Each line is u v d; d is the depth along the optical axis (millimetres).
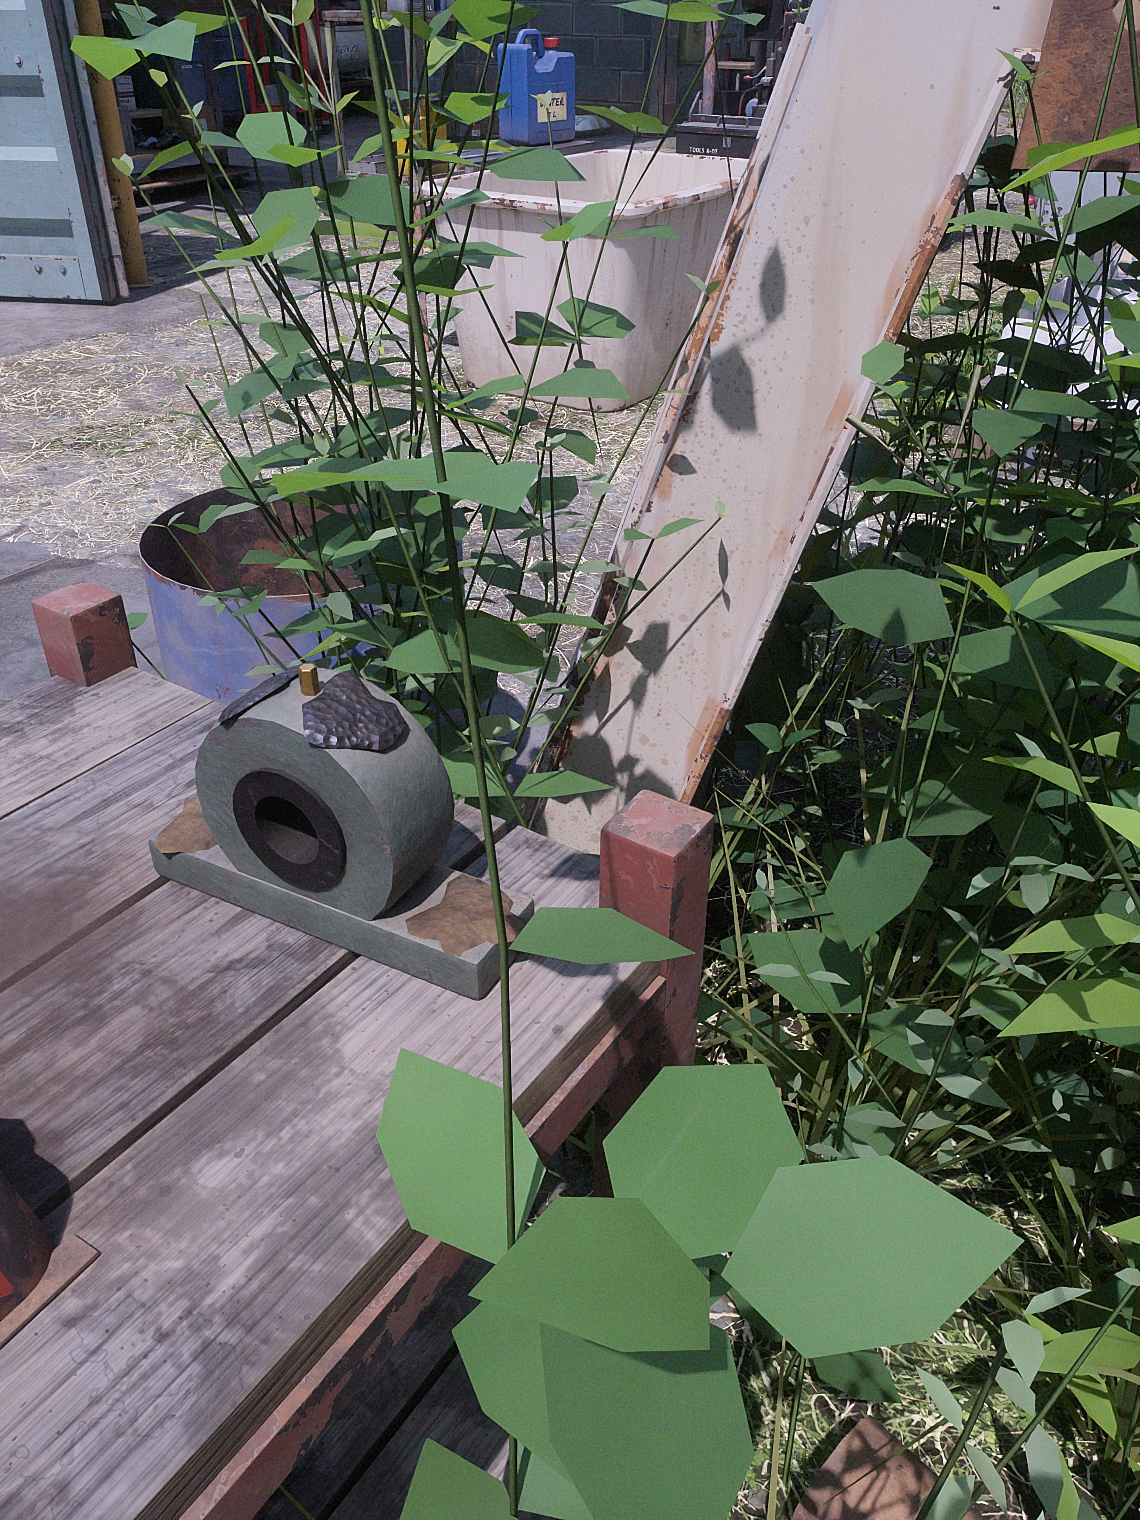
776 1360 946
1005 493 677
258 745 501
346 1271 408
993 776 849
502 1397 309
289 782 499
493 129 8253
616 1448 177
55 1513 343
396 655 654
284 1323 392
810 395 786
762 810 1029
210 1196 433
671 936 548
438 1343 781
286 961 536
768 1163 239
